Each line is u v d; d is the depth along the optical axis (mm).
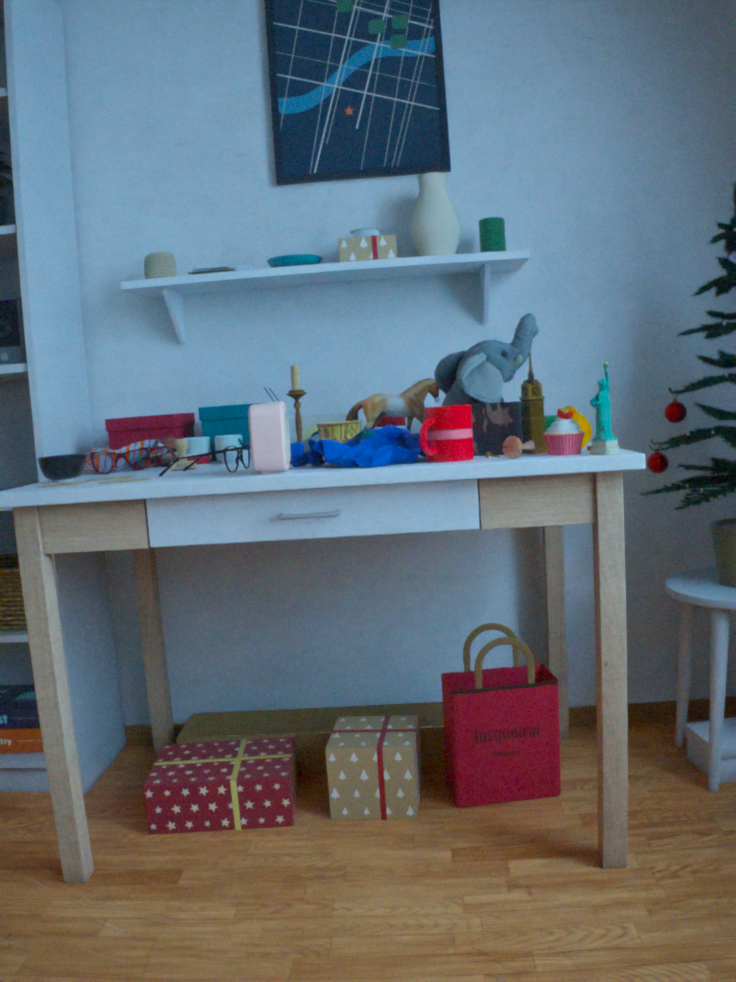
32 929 1380
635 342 2017
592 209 1982
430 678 2150
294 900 1443
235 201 2025
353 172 1982
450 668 2144
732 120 1935
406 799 1706
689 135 1946
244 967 1263
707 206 1965
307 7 1940
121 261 2058
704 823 1593
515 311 2023
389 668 2152
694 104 1936
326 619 2145
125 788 1935
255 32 1969
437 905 1401
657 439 2043
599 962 1214
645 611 2099
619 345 2020
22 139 1744
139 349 2083
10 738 1945
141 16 1977
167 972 1257
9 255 1985
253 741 1900
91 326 2082
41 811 1831
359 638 2147
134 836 1702
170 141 2014
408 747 1691
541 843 1577
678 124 1944
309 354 2063
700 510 2059
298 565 2131
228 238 2037
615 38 1926
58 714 1484
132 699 2201
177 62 1988
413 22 1932
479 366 1623
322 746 1957
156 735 2109
